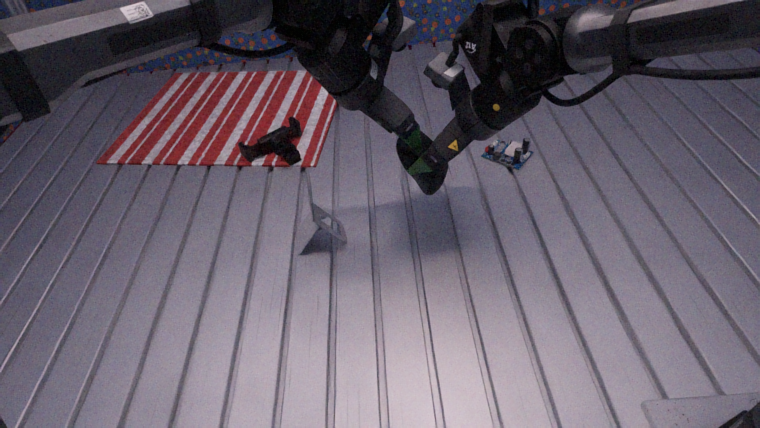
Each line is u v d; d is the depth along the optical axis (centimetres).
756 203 67.6
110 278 68.2
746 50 98.5
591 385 50.8
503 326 56.8
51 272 70.1
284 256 68.2
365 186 77.9
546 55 40.6
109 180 85.6
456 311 58.9
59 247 73.8
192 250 70.8
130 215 77.9
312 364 55.4
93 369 58.2
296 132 88.8
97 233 75.4
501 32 46.8
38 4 105.1
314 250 68.6
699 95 88.3
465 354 54.6
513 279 61.8
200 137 92.4
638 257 63.5
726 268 60.1
